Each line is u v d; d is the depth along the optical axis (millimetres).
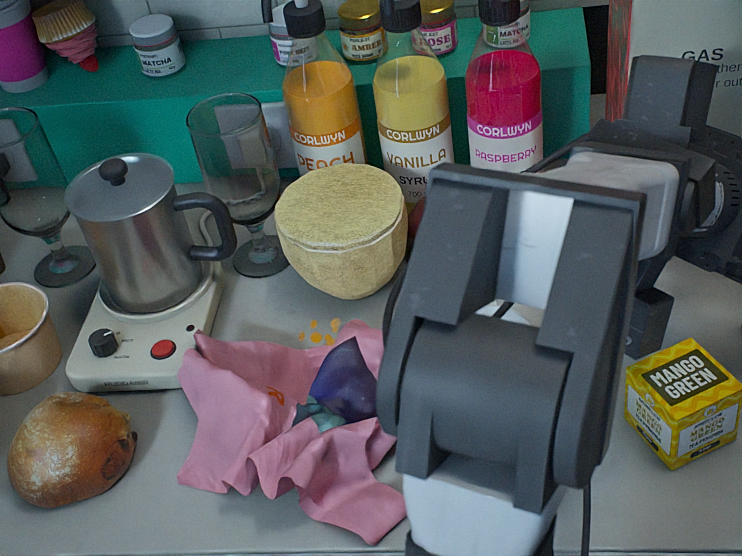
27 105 1092
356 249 879
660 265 725
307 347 919
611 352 408
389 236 890
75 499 812
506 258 447
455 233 418
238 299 982
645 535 729
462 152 1087
